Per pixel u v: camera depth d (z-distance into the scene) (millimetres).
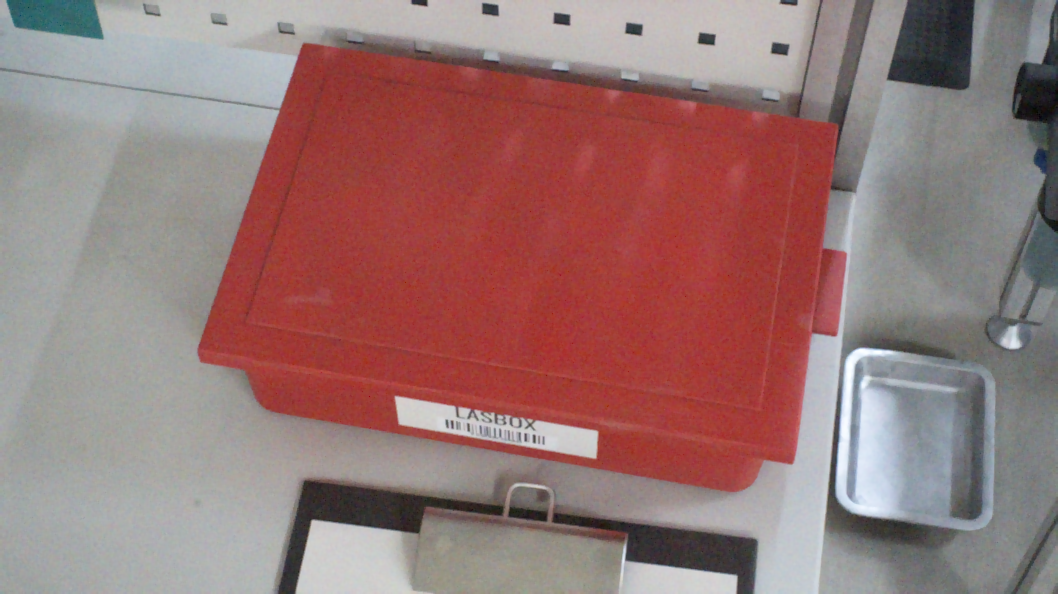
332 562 876
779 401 840
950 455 1900
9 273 972
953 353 1973
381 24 968
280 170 912
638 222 894
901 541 1850
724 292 871
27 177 1007
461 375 847
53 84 1043
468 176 909
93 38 961
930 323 1994
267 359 851
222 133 1024
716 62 946
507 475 907
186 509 896
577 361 850
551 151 917
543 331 859
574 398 840
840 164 989
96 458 911
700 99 973
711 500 900
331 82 941
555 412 837
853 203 1000
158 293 965
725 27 922
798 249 886
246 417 924
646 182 907
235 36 998
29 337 950
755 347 854
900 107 2159
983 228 2064
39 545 885
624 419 834
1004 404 1938
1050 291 1872
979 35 2221
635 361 850
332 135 922
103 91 1041
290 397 900
